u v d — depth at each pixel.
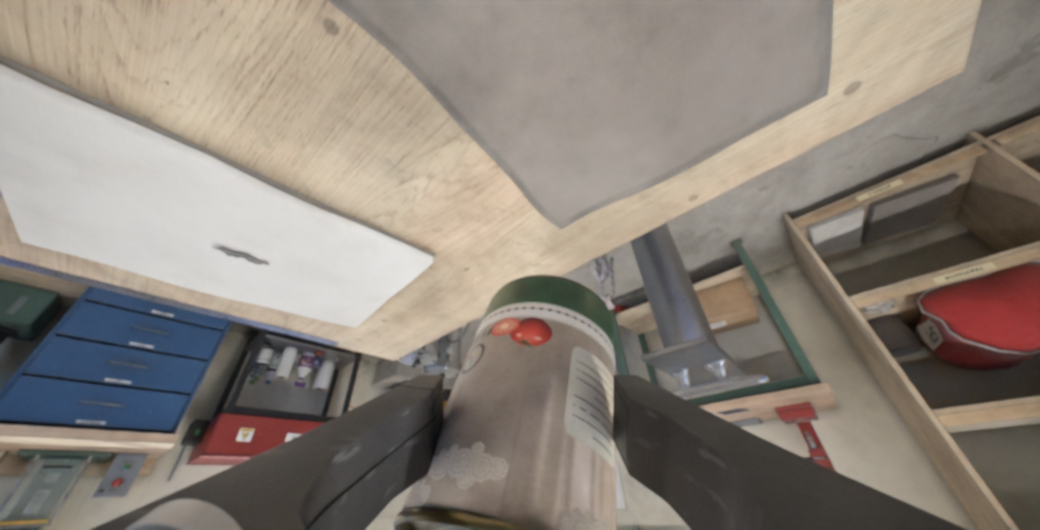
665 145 0.345
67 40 0.245
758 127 0.333
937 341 1.393
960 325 1.252
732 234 1.874
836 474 0.065
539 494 0.090
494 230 0.443
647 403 0.097
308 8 0.237
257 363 2.335
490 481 0.092
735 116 0.322
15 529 1.456
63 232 0.381
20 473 1.649
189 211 0.365
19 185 0.328
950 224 1.739
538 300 0.150
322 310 0.567
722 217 1.750
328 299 0.536
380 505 0.087
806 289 2.049
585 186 0.385
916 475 1.496
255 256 0.435
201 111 0.293
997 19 1.041
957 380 1.524
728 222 1.786
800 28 0.262
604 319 0.159
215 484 0.063
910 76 0.299
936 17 0.261
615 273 2.150
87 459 1.751
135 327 1.683
